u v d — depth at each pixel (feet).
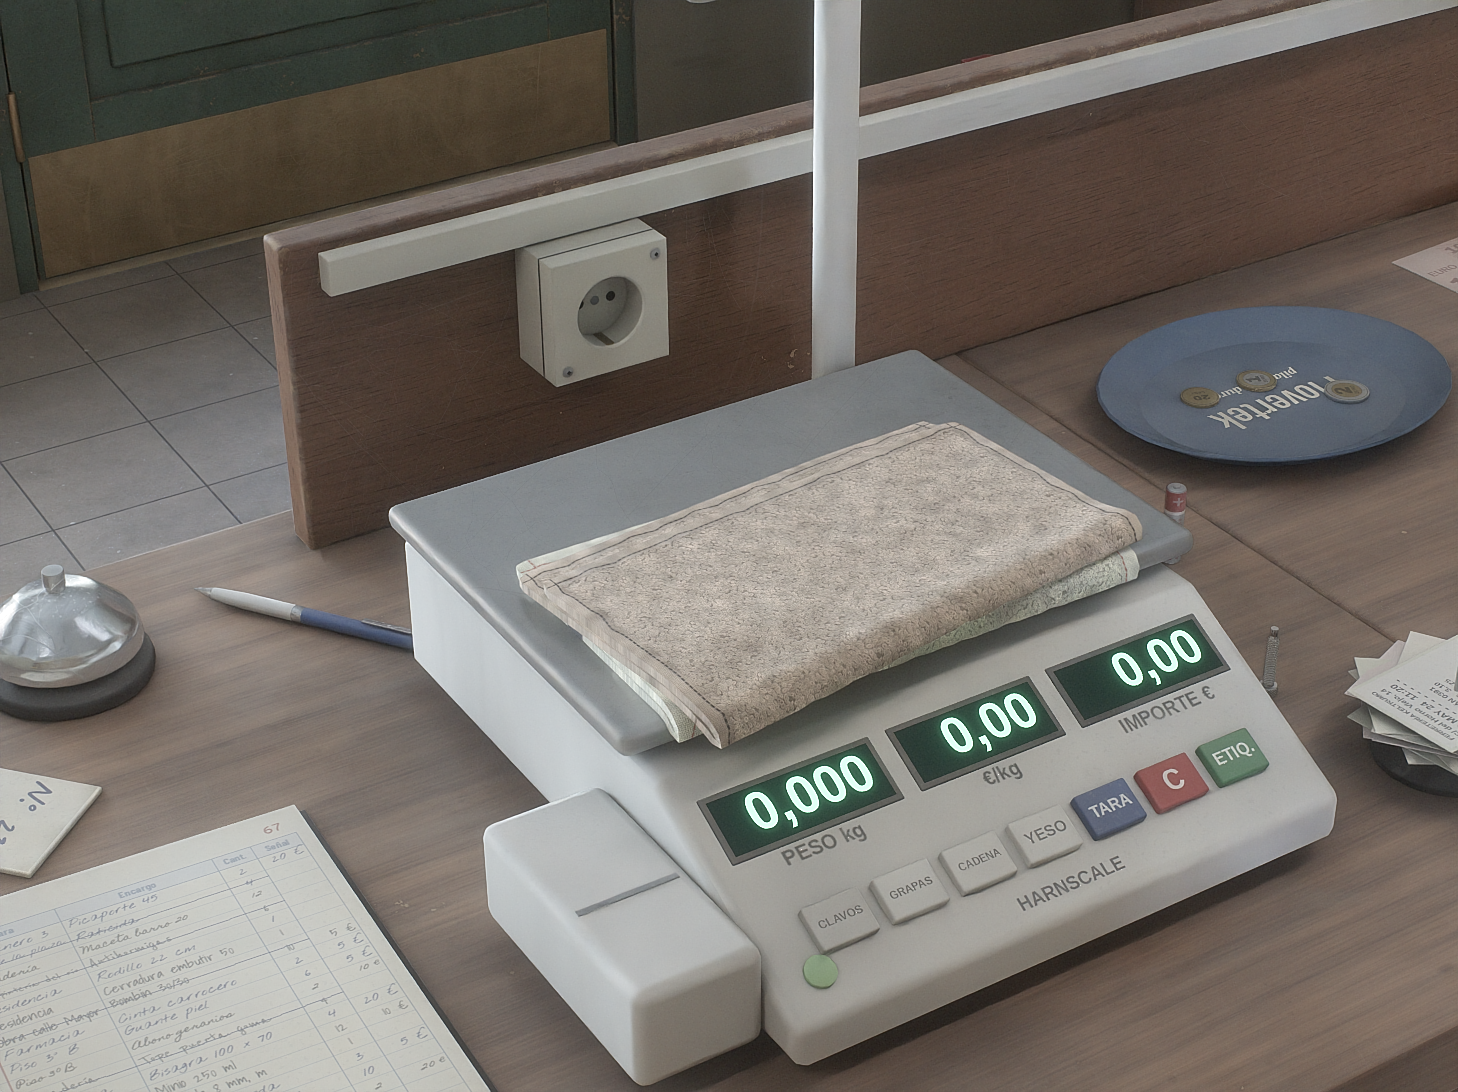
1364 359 5.100
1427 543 4.548
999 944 3.483
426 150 13.205
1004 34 14.827
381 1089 3.362
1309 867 3.787
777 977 3.374
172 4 12.151
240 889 3.712
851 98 4.162
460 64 13.091
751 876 3.448
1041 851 3.558
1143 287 5.364
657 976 3.289
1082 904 3.546
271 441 11.123
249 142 12.659
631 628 3.607
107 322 12.103
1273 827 3.698
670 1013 3.293
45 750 4.060
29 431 11.219
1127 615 3.842
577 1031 3.504
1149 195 5.257
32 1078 3.383
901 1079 3.420
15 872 3.789
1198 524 4.609
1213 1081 3.410
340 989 3.528
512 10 13.127
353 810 3.924
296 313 4.328
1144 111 5.148
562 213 4.474
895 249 4.962
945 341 5.135
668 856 3.504
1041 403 4.995
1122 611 3.844
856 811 3.540
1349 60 5.394
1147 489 4.714
